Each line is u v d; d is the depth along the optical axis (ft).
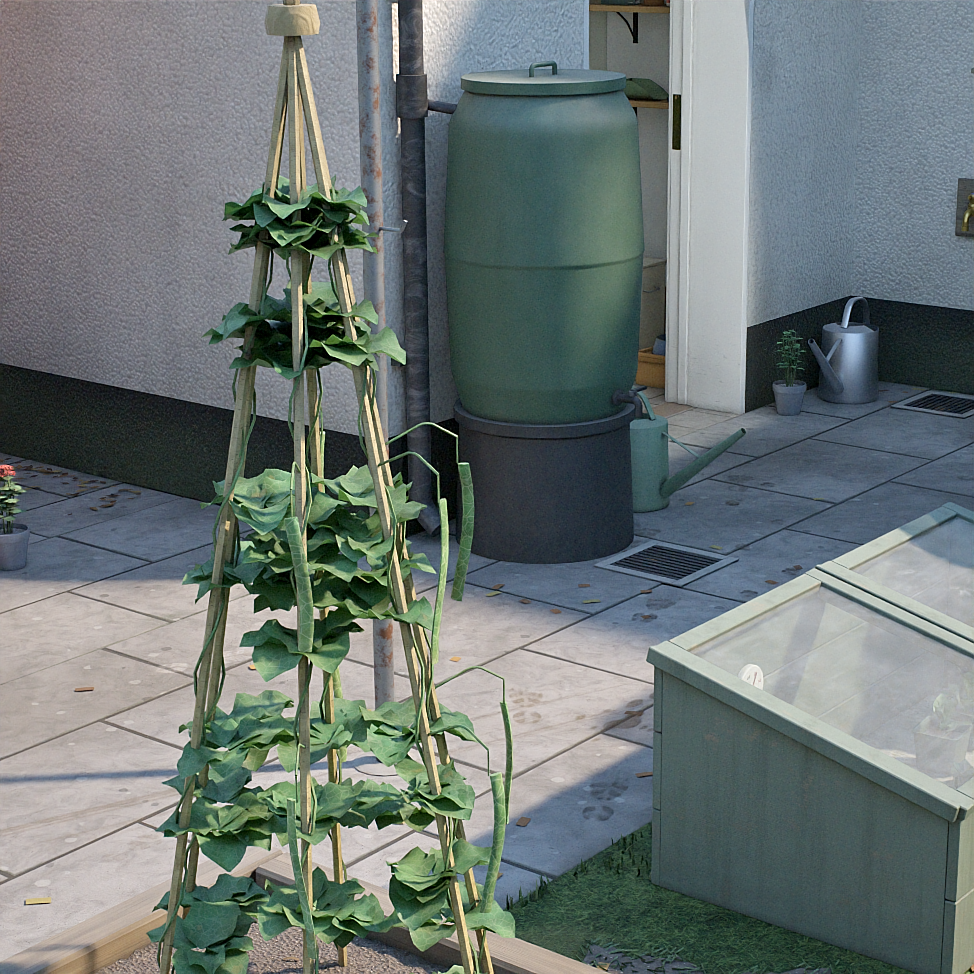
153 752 14.573
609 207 17.770
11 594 17.869
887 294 24.813
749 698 11.727
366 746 8.425
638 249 18.186
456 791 7.750
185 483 20.617
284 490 7.860
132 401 20.846
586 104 17.567
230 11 18.806
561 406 18.134
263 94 18.777
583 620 17.092
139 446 20.931
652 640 16.606
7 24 20.769
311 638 7.362
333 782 8.701
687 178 23.281
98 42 19.993
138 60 19.700
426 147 18.635
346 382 18.922
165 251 20.053
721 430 22.935
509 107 17.543
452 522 19.737
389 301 18.589
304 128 18.554
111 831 13.362
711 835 12.192
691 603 17.453
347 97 18.152
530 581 18.039
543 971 8.811
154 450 20.800
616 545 18.751
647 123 26.218
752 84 22.656
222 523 7.746
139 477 21.037
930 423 23.141
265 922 7.648
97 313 20.884
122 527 19.705
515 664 16.122
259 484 7.899
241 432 7.675
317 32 7.328
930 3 23.653
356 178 18.296
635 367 18.592
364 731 8.173
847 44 24.085
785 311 23.992
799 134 23.586
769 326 23.769
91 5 19.940
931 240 24.296
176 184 19.750
